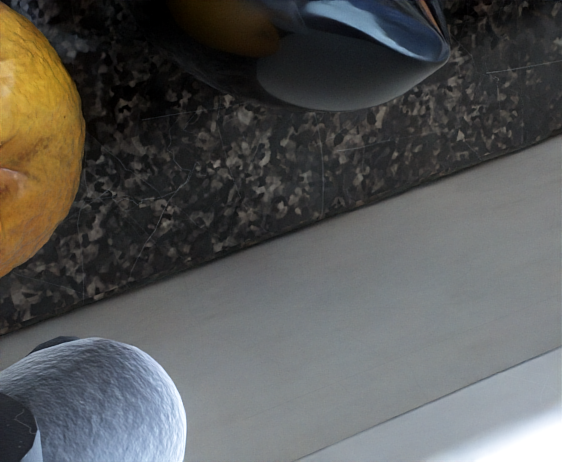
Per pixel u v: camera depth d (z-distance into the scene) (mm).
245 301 422
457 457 277
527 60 482
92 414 179
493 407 289
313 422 356
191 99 428
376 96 335
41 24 401
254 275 437
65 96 356
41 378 180
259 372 383
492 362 370
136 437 181
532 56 483
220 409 368
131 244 430
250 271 440
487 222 447
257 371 383
